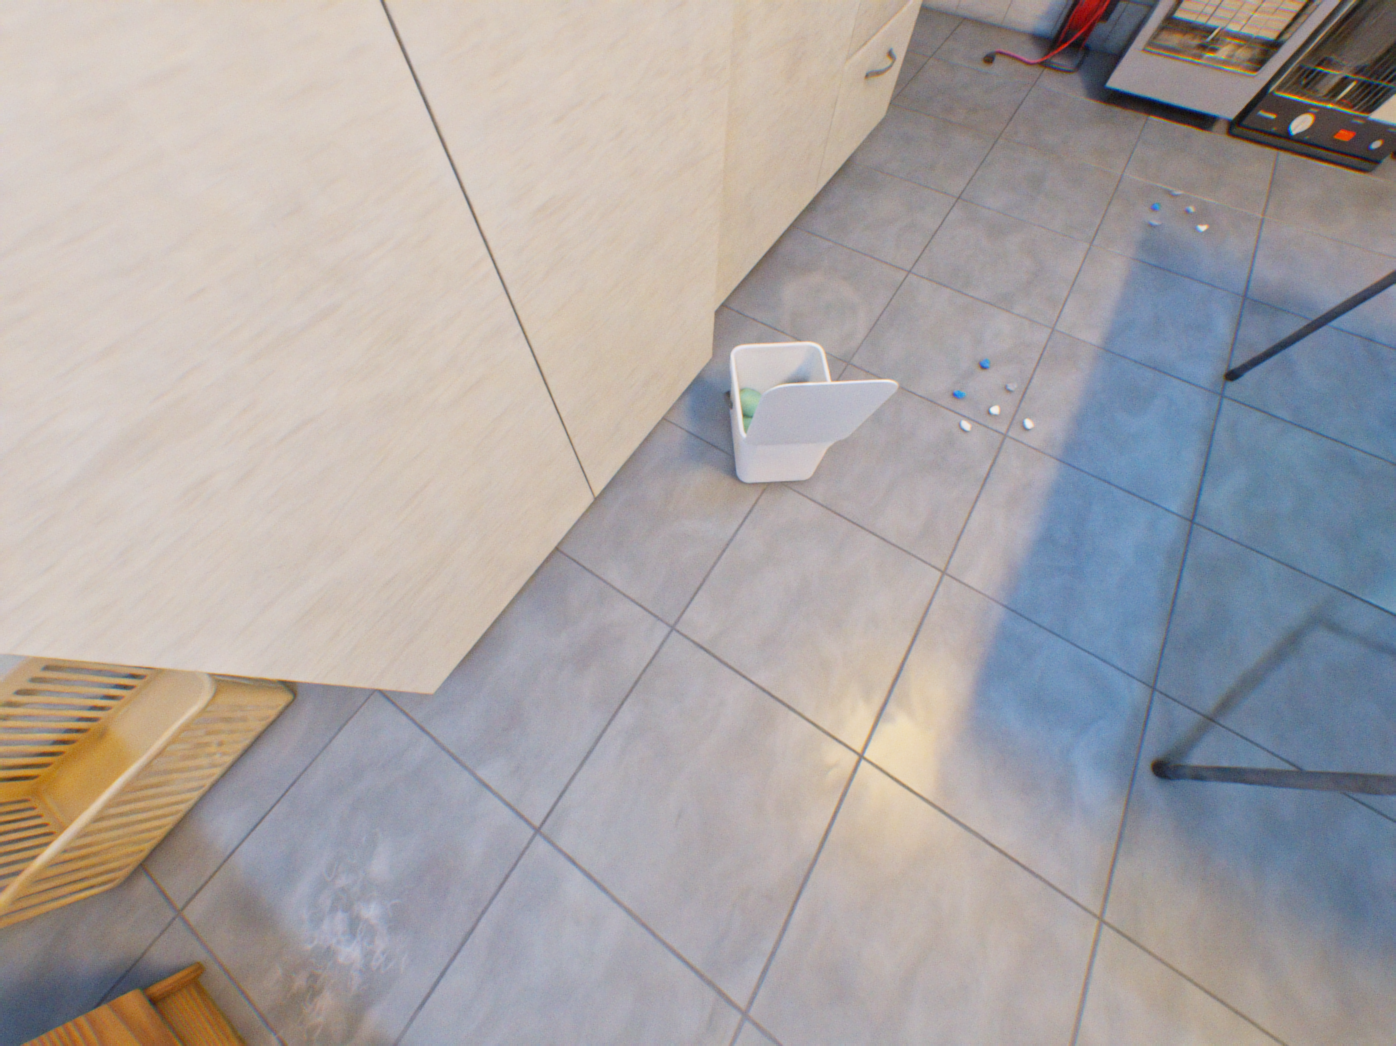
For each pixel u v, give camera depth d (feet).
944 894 2.438
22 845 2.391
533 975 2.324
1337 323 4.074
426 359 1.449
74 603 1.014
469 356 1.585
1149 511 3.343
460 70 1.120
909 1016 2.244
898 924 2.389
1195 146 5.205
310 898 2.465
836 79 3.375
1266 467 3.481
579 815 2.607
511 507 2.279
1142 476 3.463
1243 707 2.796
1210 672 2.881
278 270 1.019
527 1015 2.262
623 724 2.799
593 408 2.459
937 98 5.691
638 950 2.359
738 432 2.999
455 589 2.231
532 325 1.764
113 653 1.129
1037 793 2.623
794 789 2.646
